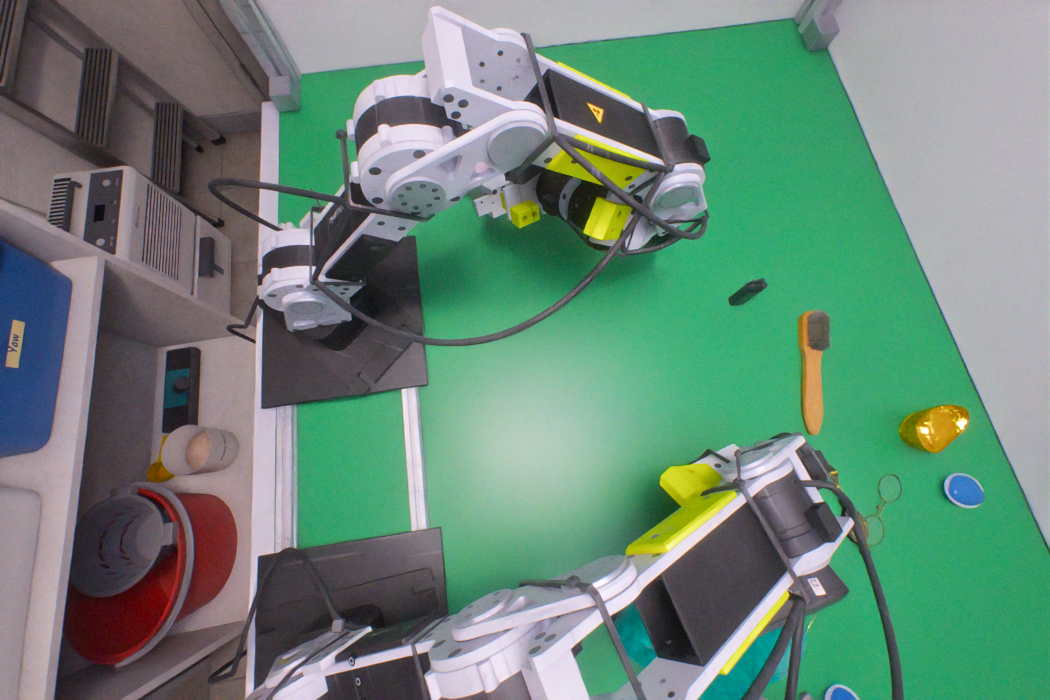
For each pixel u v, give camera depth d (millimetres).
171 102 1589
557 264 684
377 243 393
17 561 757
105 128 1301
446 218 706
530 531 579
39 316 848
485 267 682
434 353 645
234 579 1308
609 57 799
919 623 551
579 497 590
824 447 609
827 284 677
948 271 647
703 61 797
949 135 622
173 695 1159
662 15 780
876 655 542
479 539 576
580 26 777
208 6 1373
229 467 1395
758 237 699
